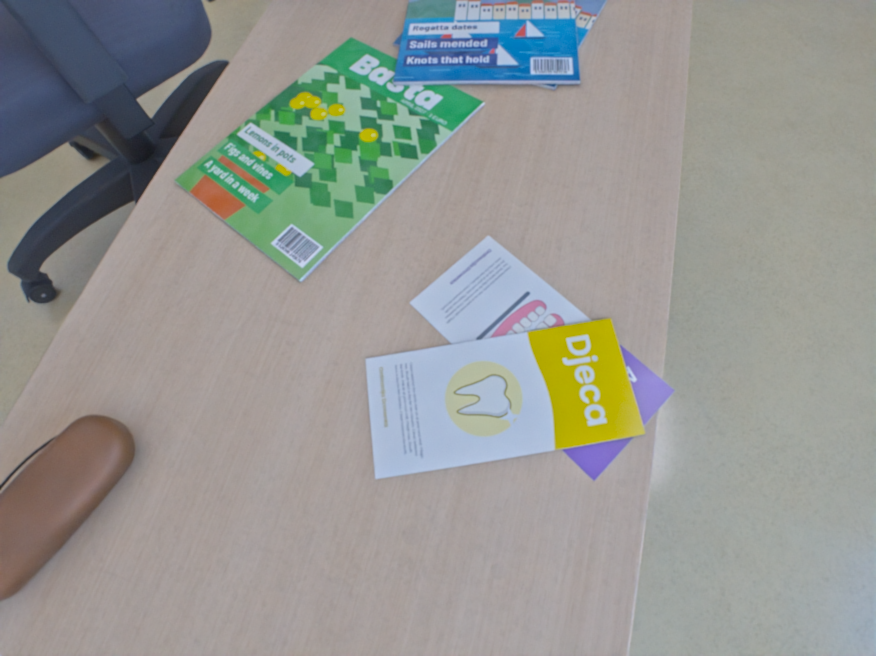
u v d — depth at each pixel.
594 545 0.331
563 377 0.380
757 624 0.664
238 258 0.455
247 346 0.415
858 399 0.782
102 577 0.345
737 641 0.657
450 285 0.424
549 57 0.526
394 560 0.337
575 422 0.365
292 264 0.442
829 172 0.976
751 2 1.218
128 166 0.914
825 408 0.780
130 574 0.345
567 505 0.343
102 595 0.340
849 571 0.680
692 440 0.777
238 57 0.583
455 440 0.368
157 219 0.484
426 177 0.477
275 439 0.380
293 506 0.357
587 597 0.318
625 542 0.330
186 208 0.486
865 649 0.639
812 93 1.071
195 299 0.440
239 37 1.314
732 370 0.820
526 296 0.414
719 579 0.692
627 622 0.310
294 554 0.343
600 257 0.425
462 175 0.475
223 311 0.432
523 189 0.462
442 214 0.457
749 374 0.815
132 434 0.390
